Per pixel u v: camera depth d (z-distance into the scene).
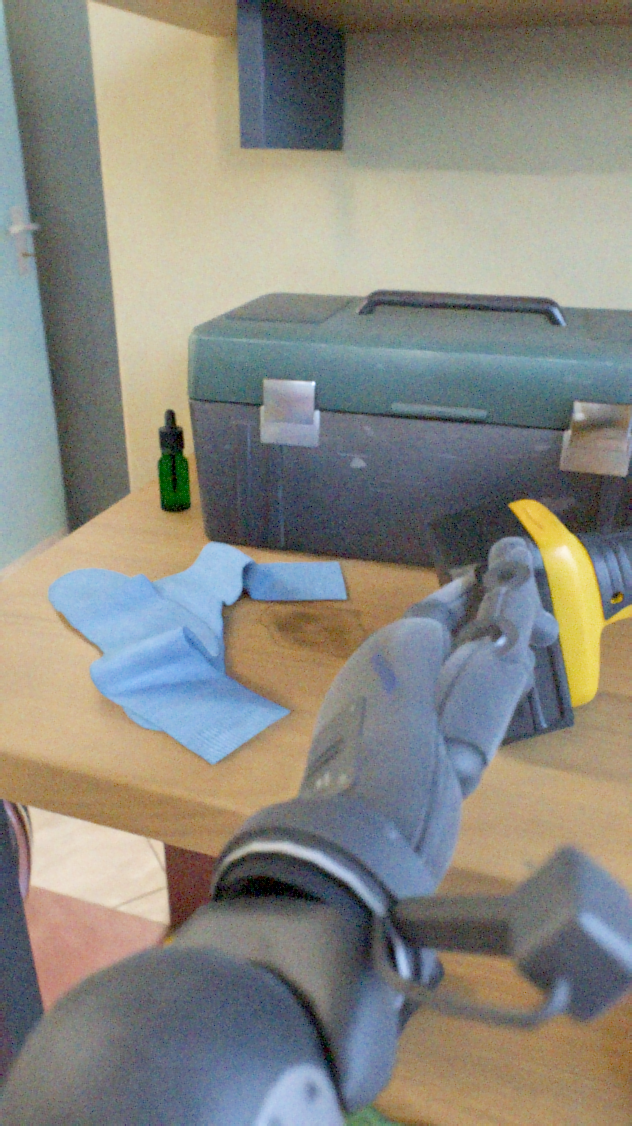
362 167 0.840
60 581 0.639
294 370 0.623
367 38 0.791
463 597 0.321
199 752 0.459
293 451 0.652
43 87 2.113
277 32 0.644
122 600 0.595
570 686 0.448
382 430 0.625
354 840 0.217
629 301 0.814
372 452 0.636
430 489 0.638
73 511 2.642
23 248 2.098
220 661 0.539
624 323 0.652
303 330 0.621
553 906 0.149
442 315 0.687
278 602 0.617
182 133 0.882
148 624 0.571
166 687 0.508
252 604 0.614
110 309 2.310
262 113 0.641
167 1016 0.161
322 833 0.217
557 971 0.146
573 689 0.449
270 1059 0.162
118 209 0.939
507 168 0.799
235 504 0.687
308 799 0.238
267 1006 0.172
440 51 0.777
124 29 0.857
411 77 0.793
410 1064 1.040
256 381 0.634
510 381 0.588
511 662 0.283
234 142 0.869
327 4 0.642
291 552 0.695
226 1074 0.155
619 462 0.586
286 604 0.615
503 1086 1.017
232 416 0.651
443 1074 1.029
